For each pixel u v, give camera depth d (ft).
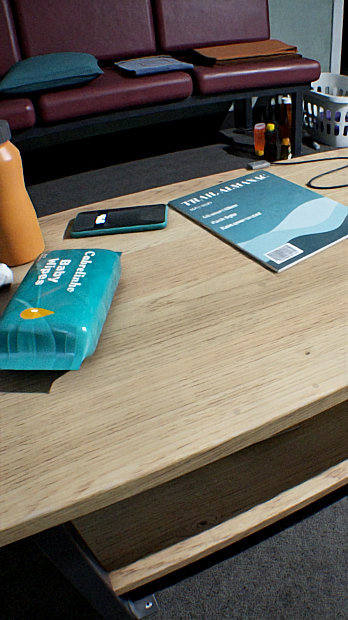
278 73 5.943
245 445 1.351
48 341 1.425
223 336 1.638
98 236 2.228
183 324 1.691
